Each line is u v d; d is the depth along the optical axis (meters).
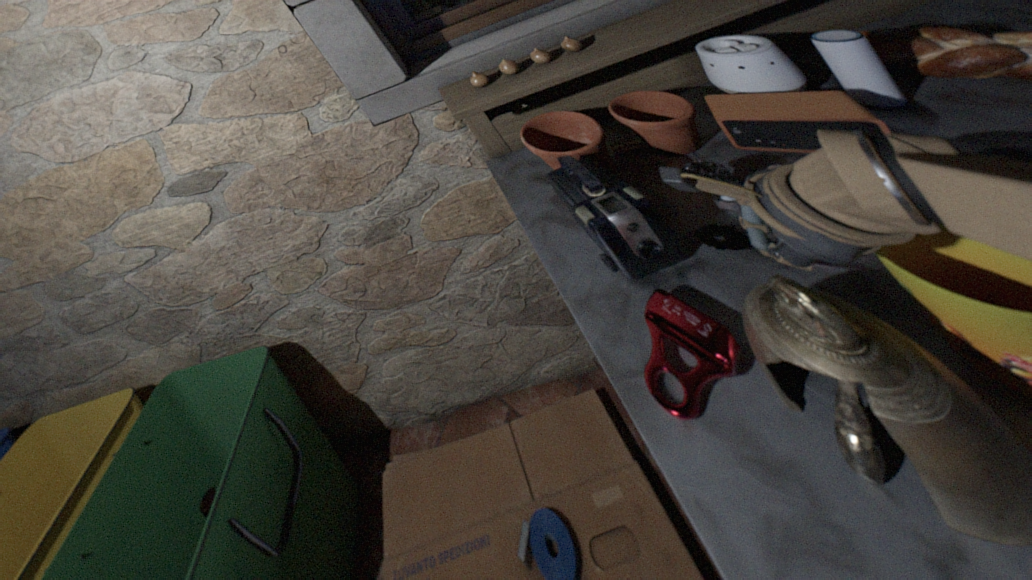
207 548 0.498
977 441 0.186
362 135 0.781
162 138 0.808
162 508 0.670
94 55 0.798
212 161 0.801
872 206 0.171
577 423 0.699
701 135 0.536
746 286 0.330
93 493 0.614
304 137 0.786
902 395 0.200
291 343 0.826
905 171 0.165
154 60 0.799
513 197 0.563
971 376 0.234
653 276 0.370
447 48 0.915
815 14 0.644
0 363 0.865
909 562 0.186
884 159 0.172
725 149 0.493
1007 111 0.393
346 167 0.787
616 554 0.545
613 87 0.670
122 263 0.828
